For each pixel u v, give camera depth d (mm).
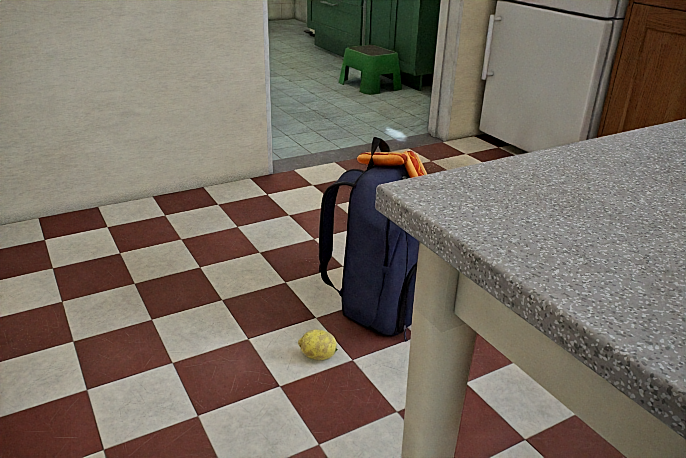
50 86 2016
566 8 2428
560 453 1302
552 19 2497
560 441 1331
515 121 2800
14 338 1588
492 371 1527
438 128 3018
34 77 1981
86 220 2171
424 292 631
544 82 2604
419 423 704
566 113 2538
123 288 1803
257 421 1358
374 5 3939
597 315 418
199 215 2230
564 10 2514
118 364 1510
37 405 1385
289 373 1499
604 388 463
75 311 1698
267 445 1299
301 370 1509
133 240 2055
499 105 2868
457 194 587
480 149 2913
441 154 2841
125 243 2036
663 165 668
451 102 2911
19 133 2030
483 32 2827
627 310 424
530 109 2705
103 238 2061
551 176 632
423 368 668
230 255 1985
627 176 638
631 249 501
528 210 560
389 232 1476
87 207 2250
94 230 2108
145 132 2238
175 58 2178
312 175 2582
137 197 2330
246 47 2292
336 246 2056
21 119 2015
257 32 2288
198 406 1393
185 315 1694
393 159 1544
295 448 1294
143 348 1566
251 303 1753
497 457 1288
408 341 1620
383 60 3669
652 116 2291
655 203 581
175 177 2372
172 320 1673
